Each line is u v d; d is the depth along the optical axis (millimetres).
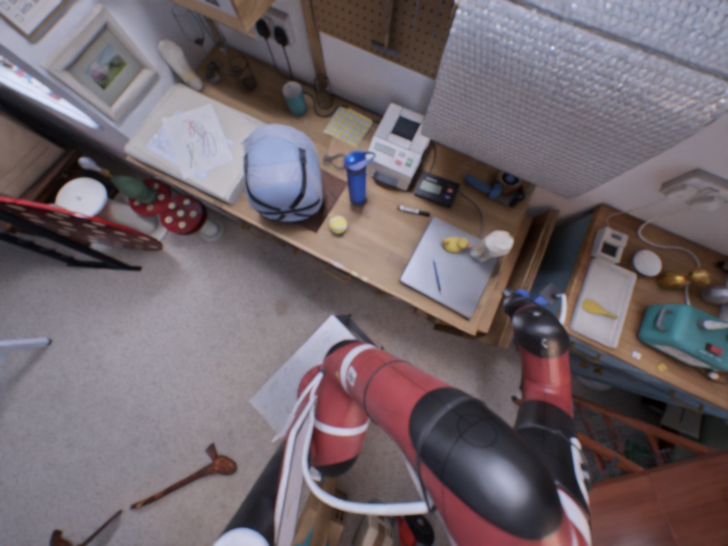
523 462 183
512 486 172
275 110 1037
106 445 1571
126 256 1810
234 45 1106
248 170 720
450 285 862
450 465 196
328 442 485
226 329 1713
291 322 1724
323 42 887
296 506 419
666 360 831
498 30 381
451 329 1397
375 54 803
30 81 1043
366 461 1560
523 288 968
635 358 832
